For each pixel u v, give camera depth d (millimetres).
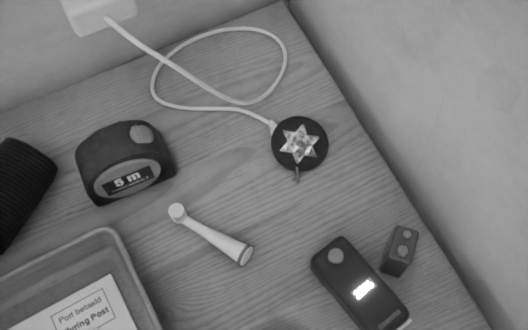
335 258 431
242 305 451
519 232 376
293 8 608
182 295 455
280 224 478
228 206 485
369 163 499
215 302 452
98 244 456
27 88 542
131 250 471
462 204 435
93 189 453
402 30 408
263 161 502
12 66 510
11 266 468
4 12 458
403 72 434
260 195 489
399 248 417
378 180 492
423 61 399
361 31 473
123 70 544
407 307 447
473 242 445
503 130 345
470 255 460
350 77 539
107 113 525
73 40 518
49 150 511
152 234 477
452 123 398
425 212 508
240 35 558
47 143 514
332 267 431
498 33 311
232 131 515
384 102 490
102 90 536
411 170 498
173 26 562
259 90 532
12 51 496
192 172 499
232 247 455
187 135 514
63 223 482
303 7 578
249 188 492
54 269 452
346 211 481
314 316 446
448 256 502
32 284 452
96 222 482
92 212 486
